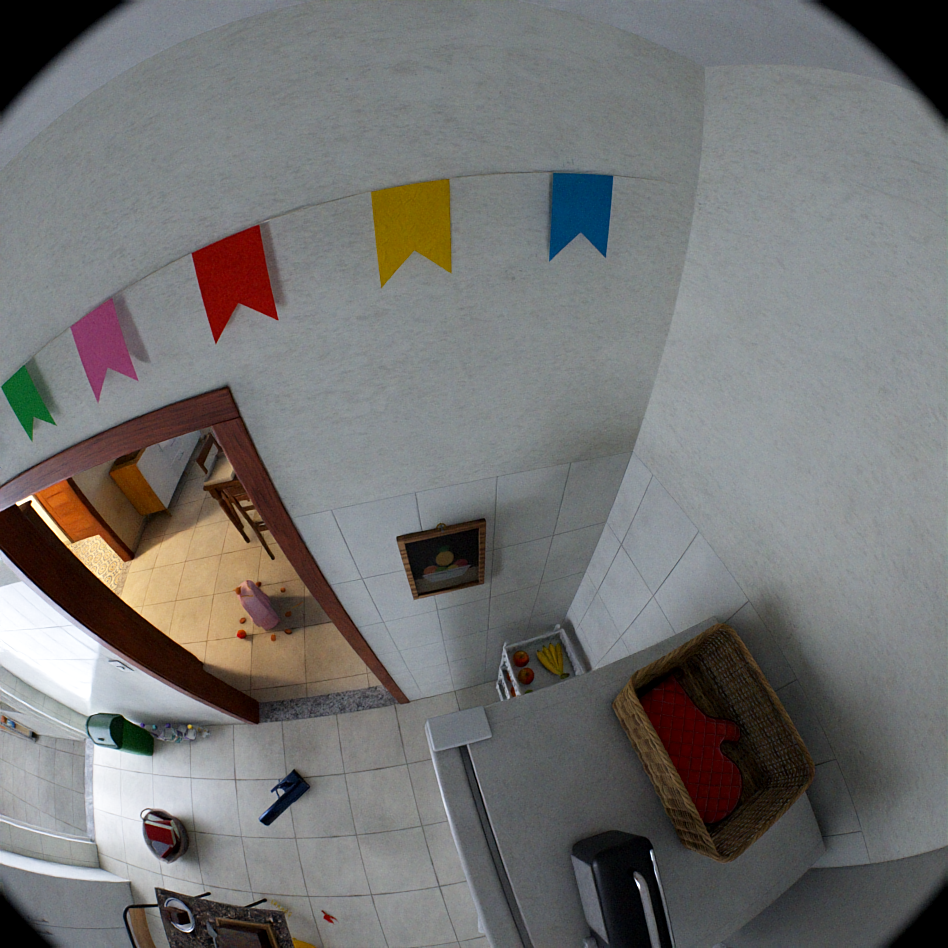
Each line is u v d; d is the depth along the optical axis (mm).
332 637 2369
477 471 828
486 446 782
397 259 445
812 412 395
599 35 208
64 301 277
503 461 828
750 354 487
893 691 244
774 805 304
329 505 777
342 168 341
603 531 1173
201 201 299
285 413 592
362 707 2028
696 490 713
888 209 131
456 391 665
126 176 207
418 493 827
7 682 806
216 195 303
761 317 437
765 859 282
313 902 1088
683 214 477
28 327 255
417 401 658
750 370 498
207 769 1584
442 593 1147
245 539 2916
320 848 1359
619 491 1032
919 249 118
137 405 467
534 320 597
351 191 371
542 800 446
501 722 545
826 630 402
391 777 1722
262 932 560
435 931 1032
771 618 532
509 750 509
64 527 2676
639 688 564
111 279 306
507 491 905
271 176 316
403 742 1881
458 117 320
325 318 499
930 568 210
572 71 269
